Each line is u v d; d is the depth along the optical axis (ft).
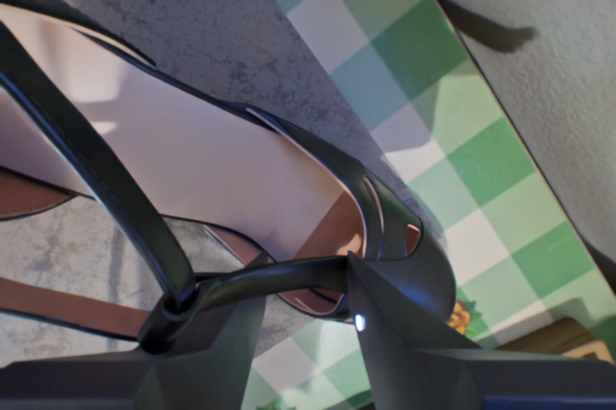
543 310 0.619
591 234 0.688
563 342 0.579
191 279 0.197
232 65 0.523
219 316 0.264
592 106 0.461
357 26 0.507
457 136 0.544
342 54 0.518
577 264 0.594
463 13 0.585
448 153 0.551
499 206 0.572
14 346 0.669
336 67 0.523
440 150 0.551
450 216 0.578
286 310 0.630
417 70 0.520
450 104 0.532
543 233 0.581
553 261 0.594
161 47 0.519
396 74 0.523
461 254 0.596
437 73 0.521
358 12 0.502
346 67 0.522
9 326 0.657
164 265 0.174
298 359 0.661
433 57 0.515
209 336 0.239
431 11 0.499
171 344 0.183
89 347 0.664
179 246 0.193
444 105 0.532
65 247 0.610
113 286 0.628
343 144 0.549
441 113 0.536
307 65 0.520
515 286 0.608
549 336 0.602
